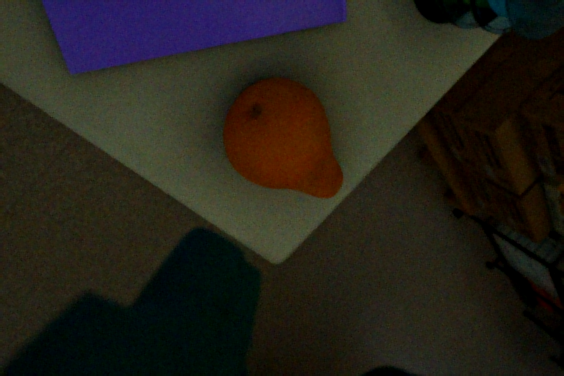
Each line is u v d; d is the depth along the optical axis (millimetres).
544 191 1191
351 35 273
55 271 1045
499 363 2991
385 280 1762
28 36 193
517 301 2573
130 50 206
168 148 252
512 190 1167
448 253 1897
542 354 3384
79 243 1039
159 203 1089
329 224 1430
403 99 321
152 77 228
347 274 1617
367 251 1605
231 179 284
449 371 2614
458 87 1093
